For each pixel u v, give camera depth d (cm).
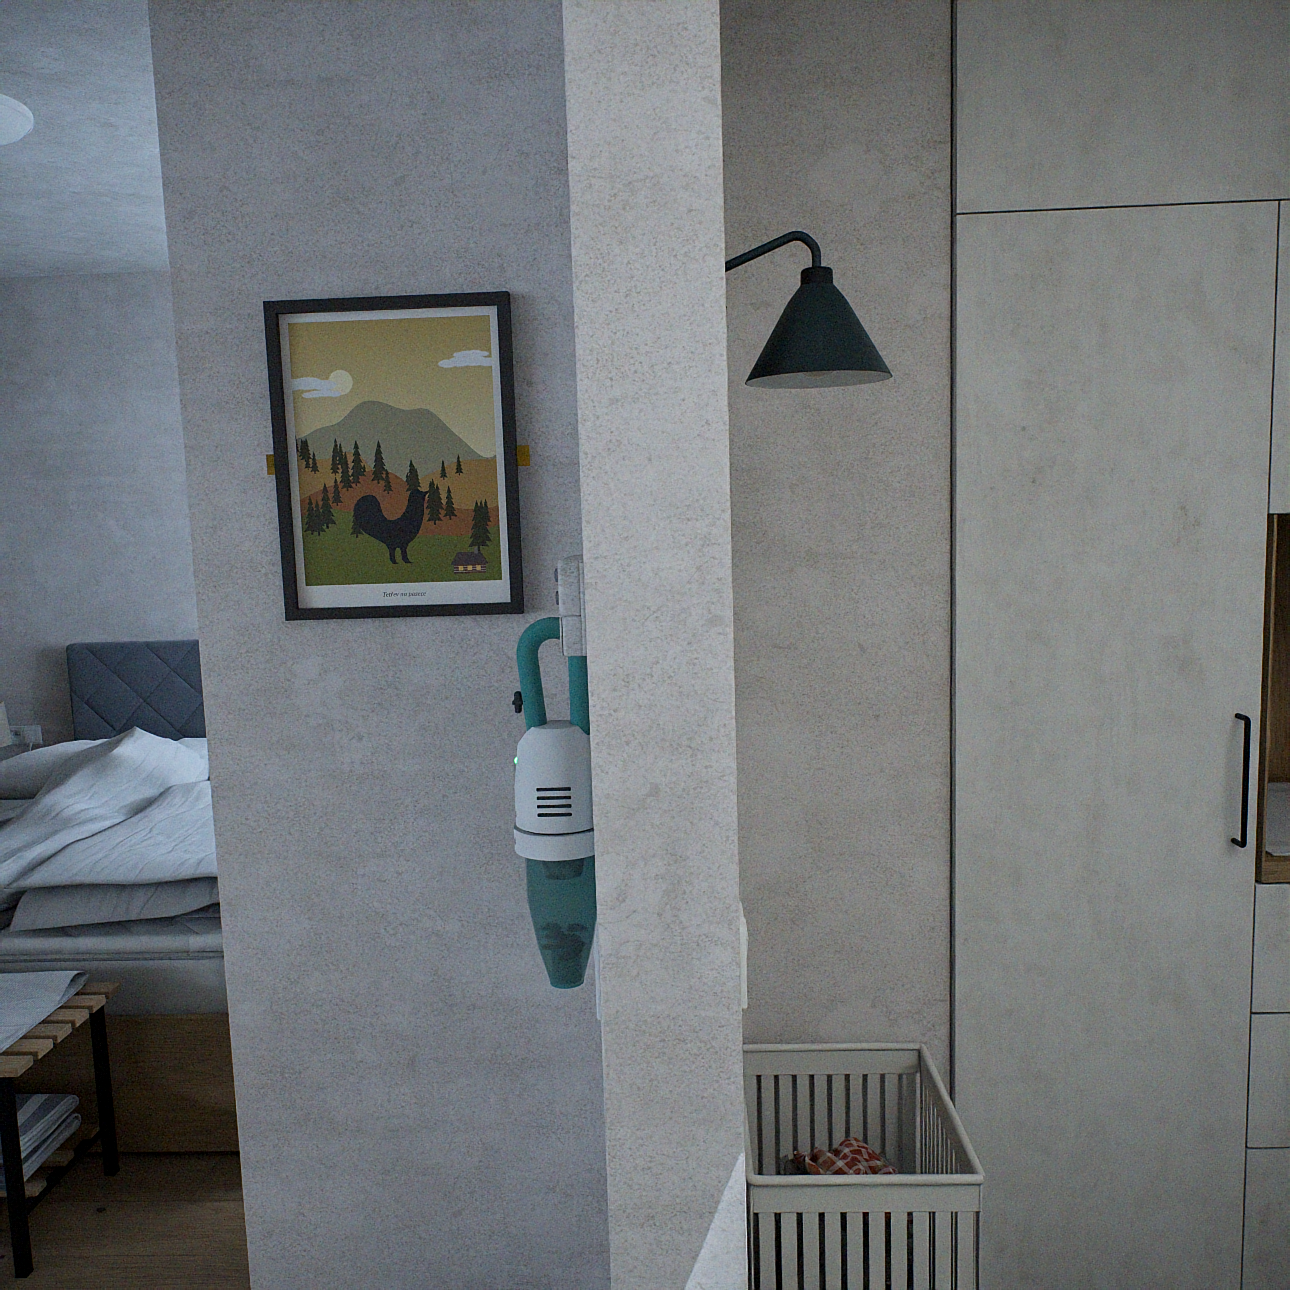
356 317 150.2
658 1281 101.3
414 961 161.7
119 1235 244.3
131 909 273.3
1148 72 178.7
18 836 333.8
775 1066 198.9
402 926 161.1
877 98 182.7
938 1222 159.2
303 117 148.0
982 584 189.5
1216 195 180.5
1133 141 180.0
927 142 183.2
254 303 151.2
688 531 93.0
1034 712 191.8
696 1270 101.1
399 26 146.1
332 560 154.3
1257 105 178.6
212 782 159.6
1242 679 189.7
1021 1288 204.7
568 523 153.1
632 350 91.4
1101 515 187.3
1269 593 188.4
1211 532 187.0
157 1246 240.1
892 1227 159.6
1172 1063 198.4
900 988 200.8
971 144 181.0
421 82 146.9
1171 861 194.0
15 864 300.6
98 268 448.6
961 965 197.7
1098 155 180.5
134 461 466.0
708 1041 98.4
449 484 152.4
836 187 184.6
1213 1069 198.2
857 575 192.2
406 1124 164.8
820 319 133.7
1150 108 179.3
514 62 146.1
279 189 149.2
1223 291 182.2
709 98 88.8
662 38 88.4
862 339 134.3
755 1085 199.6
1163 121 179.5
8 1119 227.1
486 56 146.2
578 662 129.9
